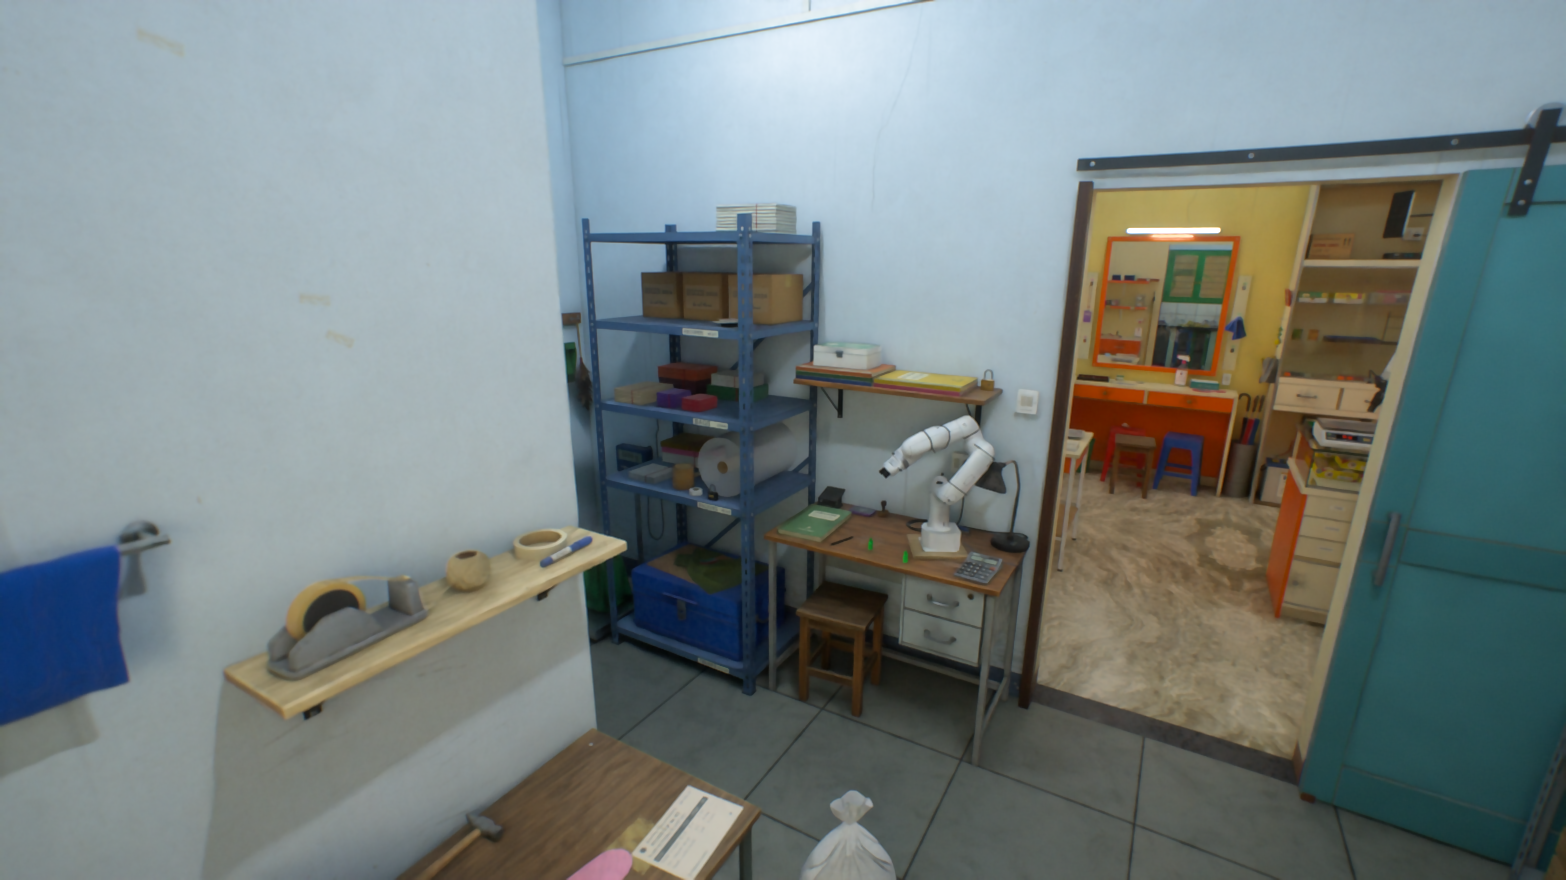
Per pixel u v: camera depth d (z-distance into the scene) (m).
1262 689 2.996
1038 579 2.685
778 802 2.342
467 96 1.126
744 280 2.442
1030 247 2.474
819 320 2.978
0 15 0.704
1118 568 4.169
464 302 1.176
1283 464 5.197
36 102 0.730
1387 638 2.169
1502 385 1.901
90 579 0.772
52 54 0.735
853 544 2.662
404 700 1.187
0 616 0.720
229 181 0.872
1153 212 5.492
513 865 1.227
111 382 0.806
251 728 0.987
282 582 0.992
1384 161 1.946
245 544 0.945
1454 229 1.866
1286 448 5.399
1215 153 2.097
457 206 1.139
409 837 1.236
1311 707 2.425
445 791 1.288
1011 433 2.670
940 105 2.513
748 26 2.805
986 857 2.133
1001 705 2.869
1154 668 3.141
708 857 1.247
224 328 0.889
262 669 0.937
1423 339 1.948
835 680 2.795
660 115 3.142
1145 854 2.152
